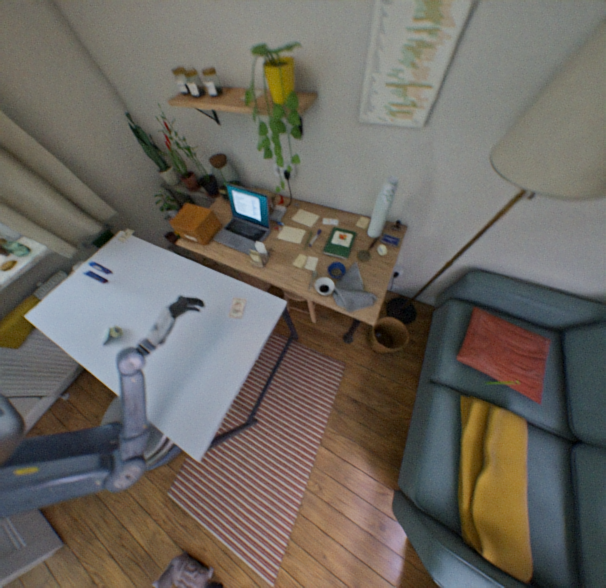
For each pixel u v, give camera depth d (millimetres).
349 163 1022
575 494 798
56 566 1182
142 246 1303
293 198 1394
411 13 572
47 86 1097
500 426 856
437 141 792
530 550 753
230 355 897
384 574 1034
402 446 1270
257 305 1003
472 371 1049
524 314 1133
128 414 683
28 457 799
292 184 1303
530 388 934
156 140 1552
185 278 1136
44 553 1139
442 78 654
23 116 1064
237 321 973
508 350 1004
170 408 820
